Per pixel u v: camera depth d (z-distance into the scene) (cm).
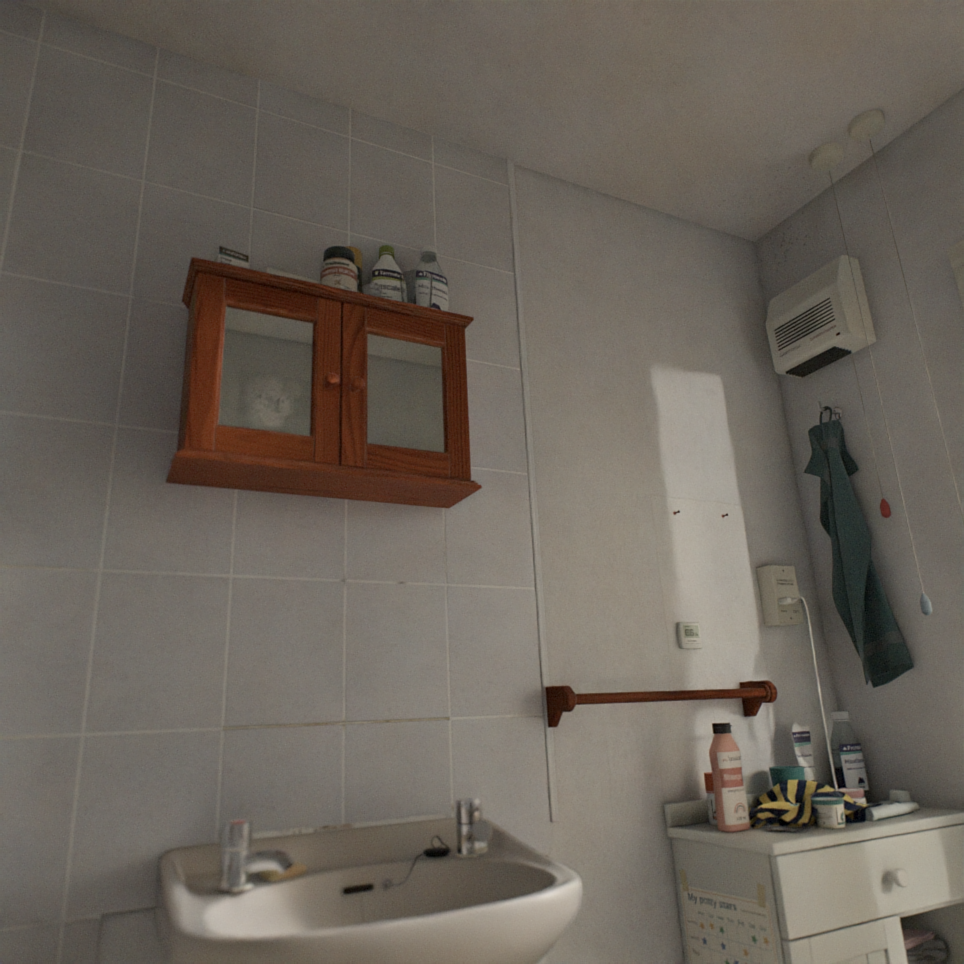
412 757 138.0
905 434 182.1
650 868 154.3
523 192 194.1
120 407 132.8
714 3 153.3
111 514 127.0
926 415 177.8
